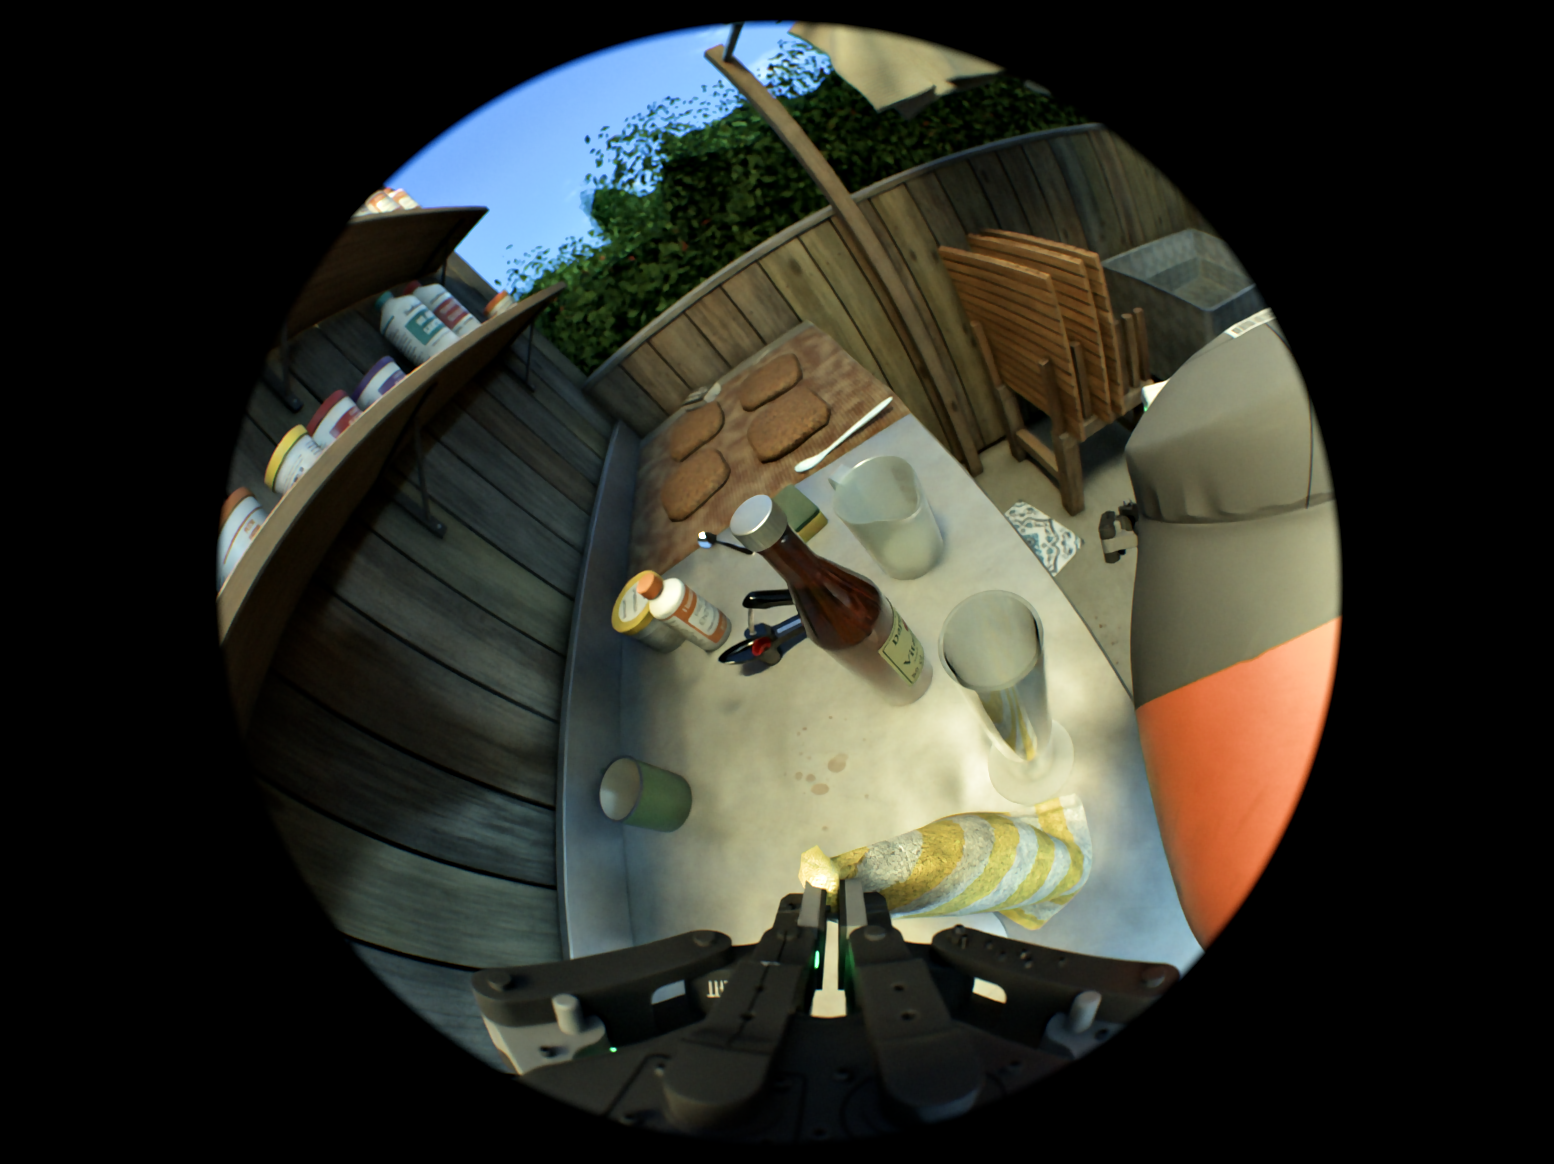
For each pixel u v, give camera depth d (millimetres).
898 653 360
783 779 456
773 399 937
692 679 617
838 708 468
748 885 403
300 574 244
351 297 396
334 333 387
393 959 180
